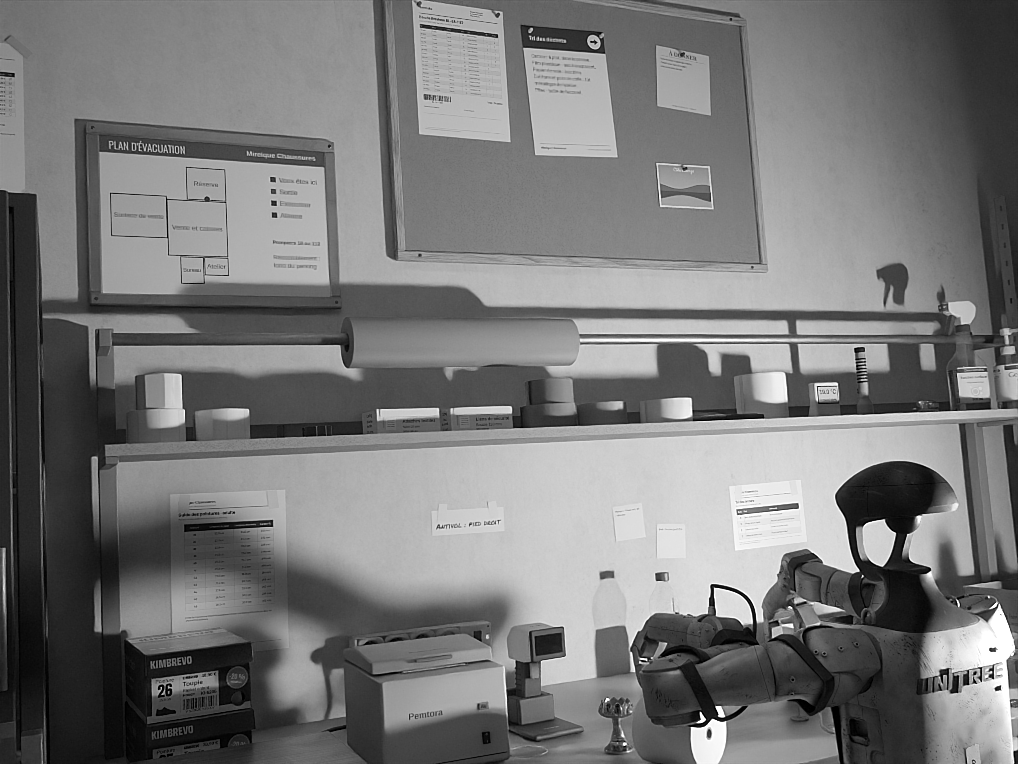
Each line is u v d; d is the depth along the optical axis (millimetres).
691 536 2305
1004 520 2705
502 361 1967
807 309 2516
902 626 1199
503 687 1562
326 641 1947
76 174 1860
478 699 1545
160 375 1644
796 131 2567
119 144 1887
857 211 2619
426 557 2046
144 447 1558
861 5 2709
